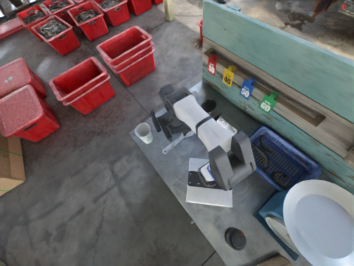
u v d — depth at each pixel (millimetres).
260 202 681
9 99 1890
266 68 616
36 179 1734
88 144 1868
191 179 733
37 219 1537
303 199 473
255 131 784
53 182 1695
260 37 561
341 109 496
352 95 452
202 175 619
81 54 2733
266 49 570
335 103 499
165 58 2432
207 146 373
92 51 2738
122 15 2950
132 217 1452
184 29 2738
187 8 3054
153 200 1501
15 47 3080
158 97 2083
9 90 1956
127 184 1598
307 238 430
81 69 2001
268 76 631
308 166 710
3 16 3650
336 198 462
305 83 534
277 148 778
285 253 595
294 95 591
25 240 1462
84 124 2013
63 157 1824
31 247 1430
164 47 2563
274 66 585
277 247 605
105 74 1935
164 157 826
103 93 2024
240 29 604
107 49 2040
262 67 628
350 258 397
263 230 635
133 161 1706
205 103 867
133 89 2201
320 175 704
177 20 2895
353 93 448
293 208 463
